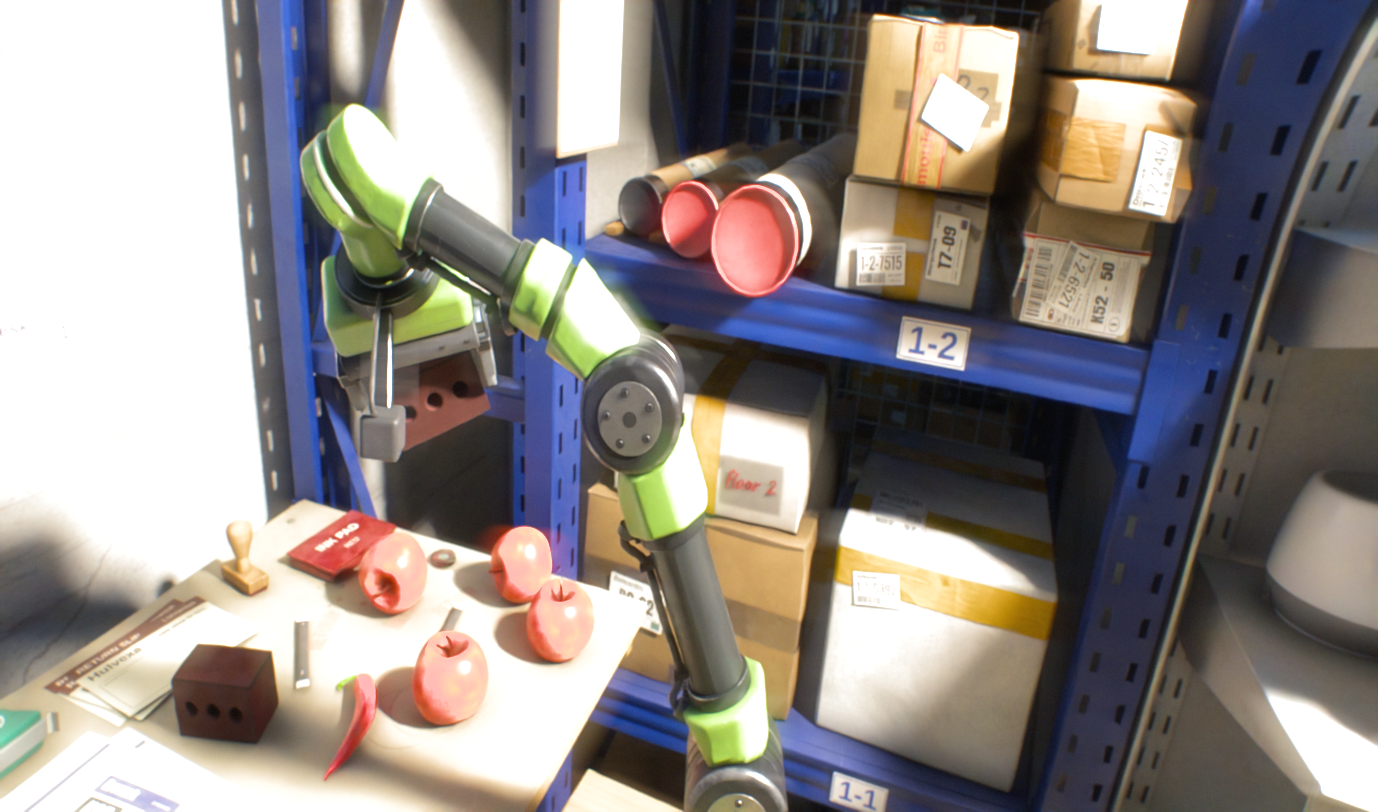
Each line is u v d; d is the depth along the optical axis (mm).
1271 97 755
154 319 942
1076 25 783
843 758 1136
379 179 466
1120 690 960
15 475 815
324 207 470
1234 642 879
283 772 708
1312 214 883
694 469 520
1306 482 961
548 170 861
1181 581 904
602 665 864
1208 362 832
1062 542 1577
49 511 852
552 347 490
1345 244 782
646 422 492
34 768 688
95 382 879
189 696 716
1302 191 768
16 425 807
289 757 723
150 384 950
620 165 1588
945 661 1079
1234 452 972
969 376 922
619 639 903
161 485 986
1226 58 758
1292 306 870
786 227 873
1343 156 863
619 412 491
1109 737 980
